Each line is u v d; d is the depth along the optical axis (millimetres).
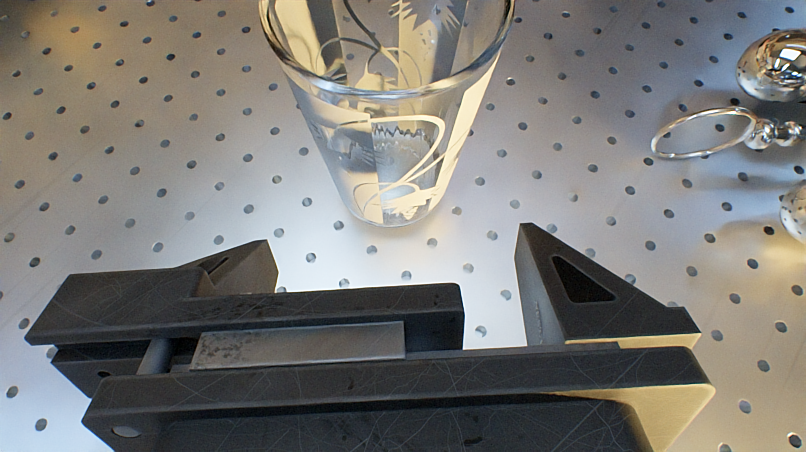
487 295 242
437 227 258
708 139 277
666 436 82
